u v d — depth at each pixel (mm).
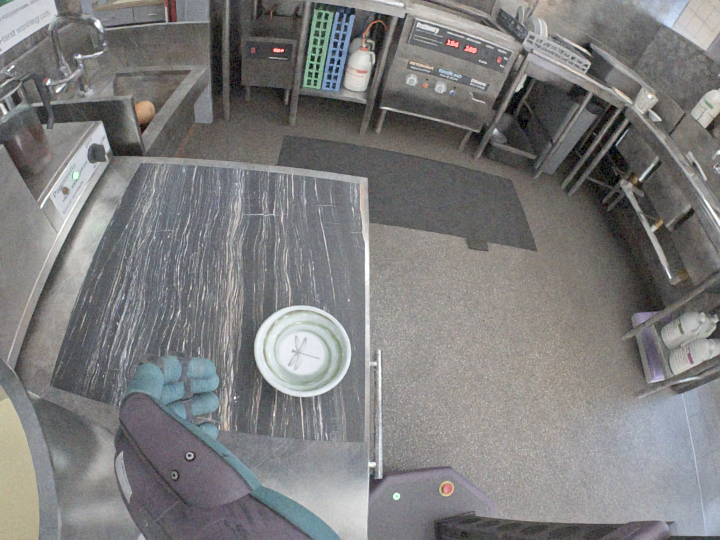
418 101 1835
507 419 1240
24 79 243
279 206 460
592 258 1891
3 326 241
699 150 1345
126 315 338
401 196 1790
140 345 325
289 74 1864
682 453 1213
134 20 1434
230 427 303
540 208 2026
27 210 269
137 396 104
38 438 116
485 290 1570
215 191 456
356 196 495
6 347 244
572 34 1760
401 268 1547
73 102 385
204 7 1253
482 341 1420
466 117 1896
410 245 1628
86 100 389
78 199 375
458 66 1609
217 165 485
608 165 2332
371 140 2025
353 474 301
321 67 1721
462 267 1617
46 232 312
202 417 302
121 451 97
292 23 1837
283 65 1808
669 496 1062
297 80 1699
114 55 626
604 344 1536
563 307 1614
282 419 318
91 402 279
